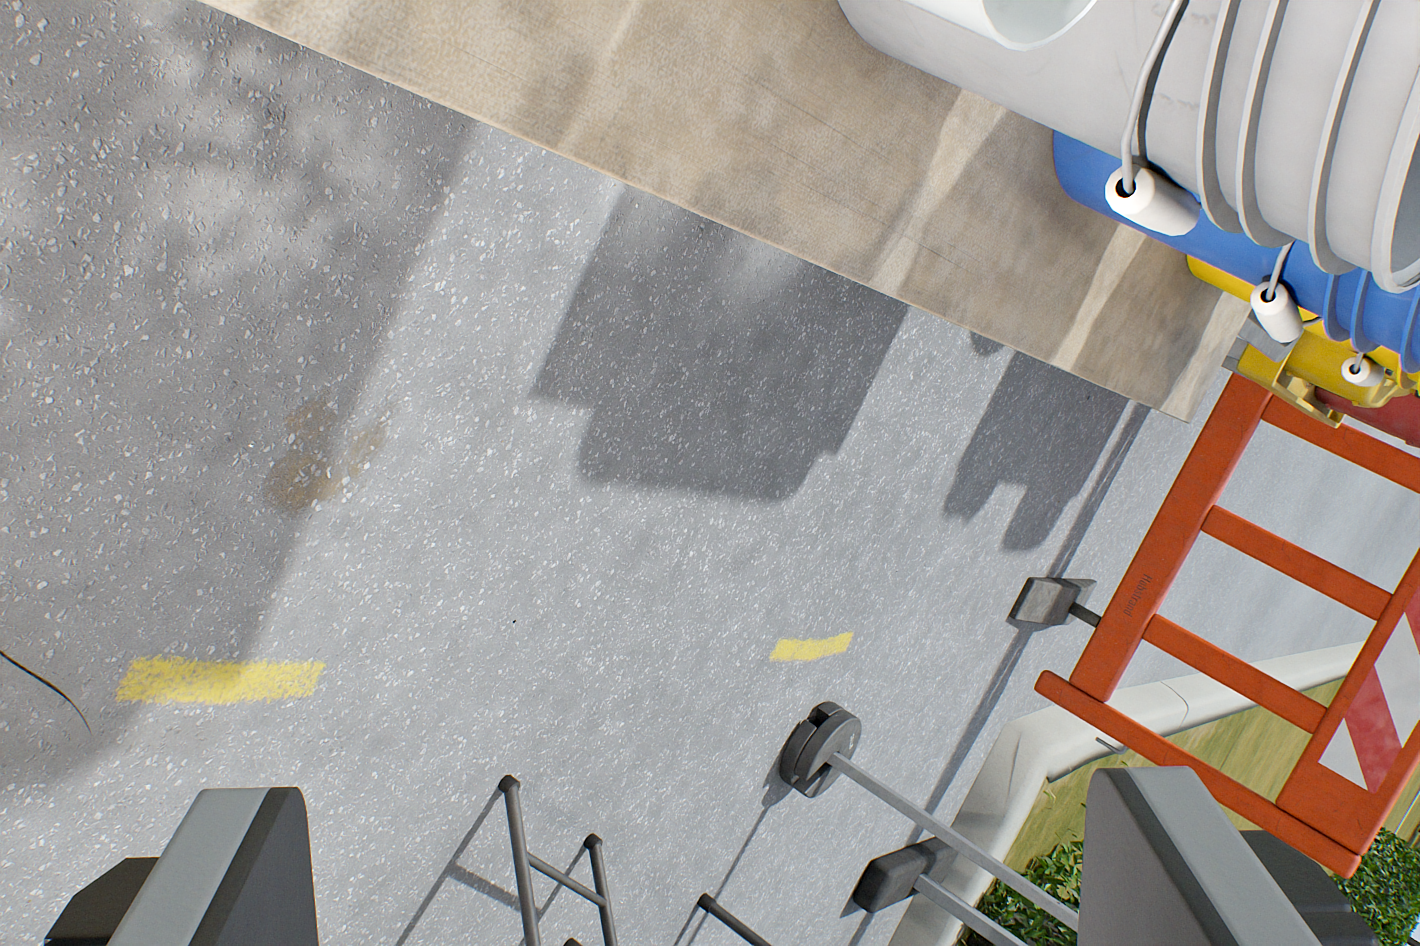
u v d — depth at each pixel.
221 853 0.104
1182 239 0.836
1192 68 0.504
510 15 0.478
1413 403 3.335
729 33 0.570
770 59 0.598
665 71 0.551
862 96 0.665
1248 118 0.492
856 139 0.678
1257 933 0.094
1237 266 0.822
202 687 1.722
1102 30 0.520
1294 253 0.775
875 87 0.670
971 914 4.167
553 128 0.518
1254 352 3.006
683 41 0.551
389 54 0.448
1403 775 3.778
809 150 0.652
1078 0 0.445
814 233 0.687
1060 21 0.440
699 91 0.572
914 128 0.714
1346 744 3.846
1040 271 0.917
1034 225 0.878
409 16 0.447
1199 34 0.494
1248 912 0.096
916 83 0.696
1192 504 4.072
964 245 0.817
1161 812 0.109
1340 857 3.834
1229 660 4.006
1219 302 1.249
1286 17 0.471
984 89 0.605
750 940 3.167
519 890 2.262
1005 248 0.861
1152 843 0.105
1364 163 0.482
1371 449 3.870
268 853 0.107
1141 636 4.126
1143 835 0.106
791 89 0.620
